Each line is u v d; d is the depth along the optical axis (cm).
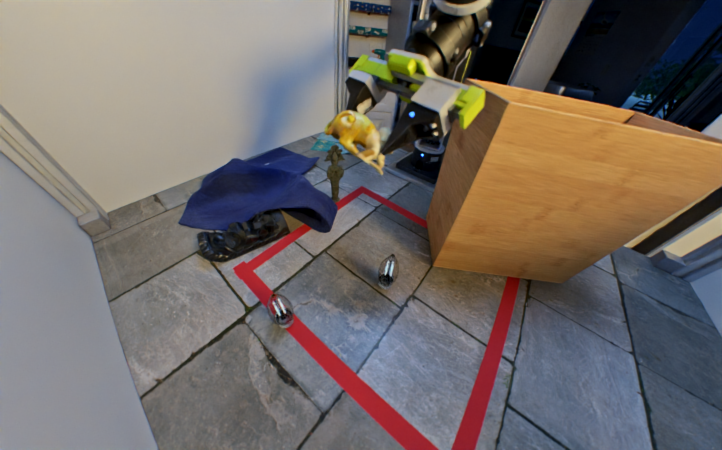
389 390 26.1
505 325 33.5
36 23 27.2
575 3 106.3
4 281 16.8
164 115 45.5
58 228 30.4
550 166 23.4
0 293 15.8
